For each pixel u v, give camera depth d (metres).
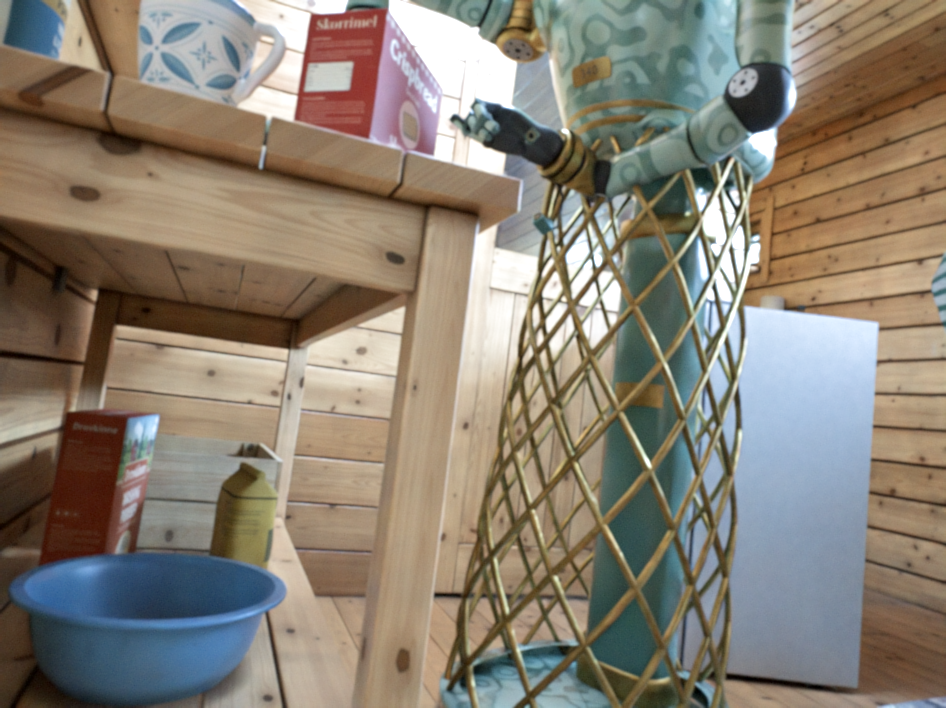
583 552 2.052
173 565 0.771
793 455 1.564
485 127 0.767
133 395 1.635
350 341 1.832
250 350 1.738
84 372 1.407
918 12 2.430
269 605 0.641
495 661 0.955
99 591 0.721
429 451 0.528
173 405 1.665
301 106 0.556
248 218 0.500
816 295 3.230
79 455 0.841
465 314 0.546
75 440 0.842
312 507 1.770
